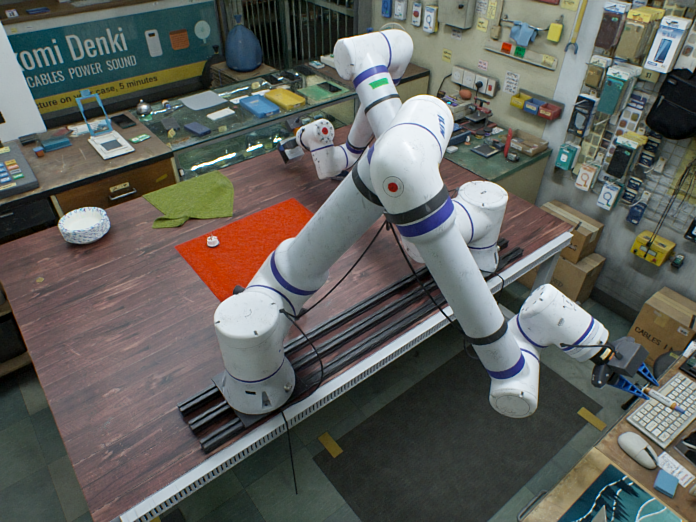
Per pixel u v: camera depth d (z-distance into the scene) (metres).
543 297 1.098
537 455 2.150
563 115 2.555
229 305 1.230
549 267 2.131
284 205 2.128
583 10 2.235
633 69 2.140
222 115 2.582
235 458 1.296
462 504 1.993
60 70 4.396
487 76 2.805
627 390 1.108
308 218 2.055
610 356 1.101
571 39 2.367
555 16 2.382
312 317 1.638
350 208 1.077
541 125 2.678
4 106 2.387
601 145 2.461
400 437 2.216
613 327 2.713
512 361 1.053
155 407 1.381
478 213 1.573
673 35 1.917
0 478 2.083
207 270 1.810
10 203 2.001
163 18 4.697
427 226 0.879
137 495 1.197
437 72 3.095
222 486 2.054
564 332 1.095
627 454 1.347
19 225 2.074
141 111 2.595
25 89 2.410
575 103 2.396
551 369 2.497
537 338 1.135
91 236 1.891
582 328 1.087
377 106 1.544
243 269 1.814
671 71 2.024
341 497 2.019
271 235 1.968
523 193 2.728
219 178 2.296
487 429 2.244
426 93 3.206
